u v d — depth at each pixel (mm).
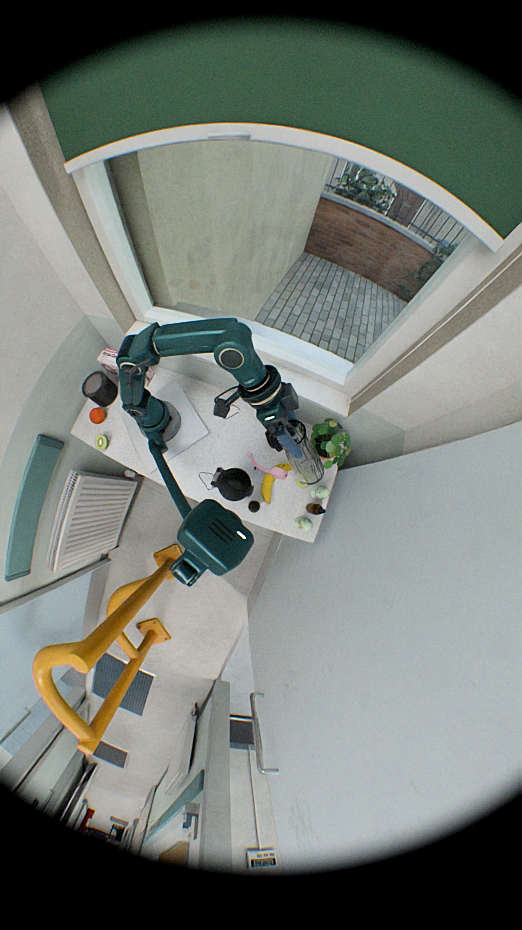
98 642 327
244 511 665
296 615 558
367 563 399
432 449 347
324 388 622
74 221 174
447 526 246
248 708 948
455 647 120
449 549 222
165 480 421
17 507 399
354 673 229
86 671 222
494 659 65
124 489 1089
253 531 1396
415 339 335
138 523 1284
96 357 645
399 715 100
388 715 112
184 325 257
